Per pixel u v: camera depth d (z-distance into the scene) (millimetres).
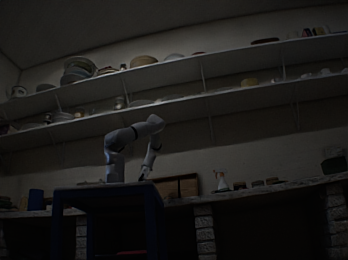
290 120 2162
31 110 2723
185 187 2085
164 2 2562
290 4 2639
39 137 2423
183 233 1965
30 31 2673
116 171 1195
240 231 1884
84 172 2369
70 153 2490
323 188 1427
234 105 2189
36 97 2519
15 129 2477
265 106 2239
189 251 1541
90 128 2350
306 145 2043
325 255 1466
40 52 2992
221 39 2689
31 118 2808
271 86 1967
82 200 1183
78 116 2271
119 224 2062
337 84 1983
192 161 2198
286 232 1806
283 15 2670
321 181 1388
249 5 2651
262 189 1448
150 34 2940
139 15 2687
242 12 2738
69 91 2495
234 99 2104
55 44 2913
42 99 2563
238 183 1901
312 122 2111
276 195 1529
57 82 2950
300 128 2113
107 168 1209
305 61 2342
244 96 2073
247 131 2205
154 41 2877
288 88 2004
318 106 2157
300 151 2034
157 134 1797
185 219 2008
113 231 1939
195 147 2245
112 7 2552
